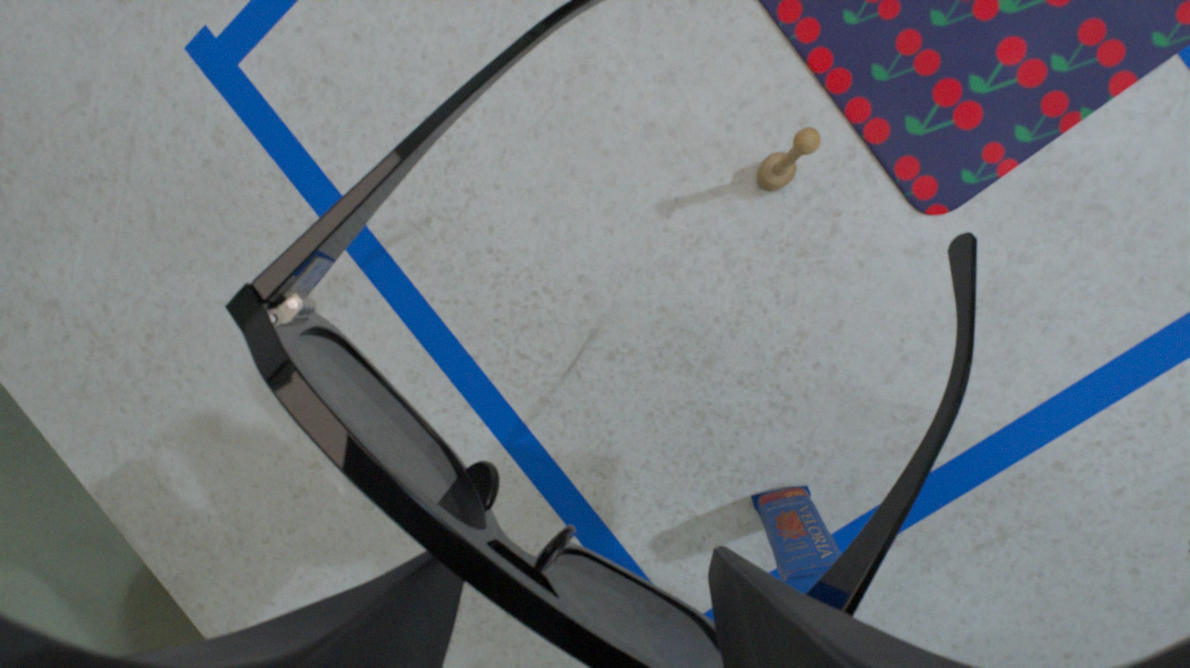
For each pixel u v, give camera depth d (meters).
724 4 0.365
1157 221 0.347
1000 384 0.372
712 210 0.383
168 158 0.433
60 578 0.750
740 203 0.380
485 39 0.388
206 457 0.464
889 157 0.360
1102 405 0.365
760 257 0.383
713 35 0.368
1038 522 0.381
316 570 0.464
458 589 0.132
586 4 0.132
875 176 0.366
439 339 0.422
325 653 0.070
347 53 0.403
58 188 0.449
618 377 0.407
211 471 0.465
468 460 0.432
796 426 0.394
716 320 0.392
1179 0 0.328
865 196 0.368
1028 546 0.384
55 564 0.754
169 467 0.470
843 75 0.357
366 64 0.402
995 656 0.397
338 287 0.428
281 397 0.100
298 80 0.410
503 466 0.429
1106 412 0.366
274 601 0.473
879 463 0.390
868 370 0.383
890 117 0.357
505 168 0.398
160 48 0.422
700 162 0.380
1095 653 0.387
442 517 0.105
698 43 0.370
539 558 0.128
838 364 0.385
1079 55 0.338
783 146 0.371
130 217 0.444
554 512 0.428
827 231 0.374
